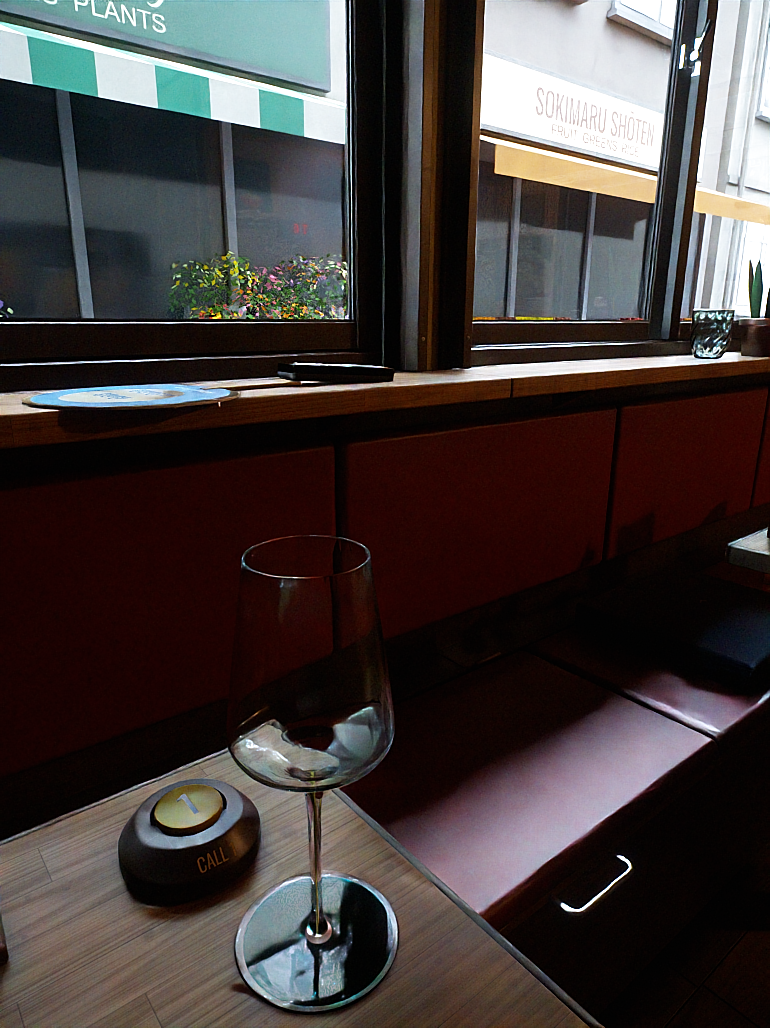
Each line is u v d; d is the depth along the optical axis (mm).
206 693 901
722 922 1181
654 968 1096
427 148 955
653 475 1491
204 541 849
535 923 773
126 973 325
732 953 1123
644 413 1413
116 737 838
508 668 1159
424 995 315
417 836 782
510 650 1231
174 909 360
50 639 758
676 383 1534
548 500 1274
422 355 1034
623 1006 1035
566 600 1450
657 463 1491
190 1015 305
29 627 741
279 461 891
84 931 347
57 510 732
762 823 1222
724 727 994
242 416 718
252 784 457
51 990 316
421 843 772
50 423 603
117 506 771
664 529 1576
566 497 1307
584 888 831
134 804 437
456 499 1117
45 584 741
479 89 989
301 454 910
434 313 1076
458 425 1088
